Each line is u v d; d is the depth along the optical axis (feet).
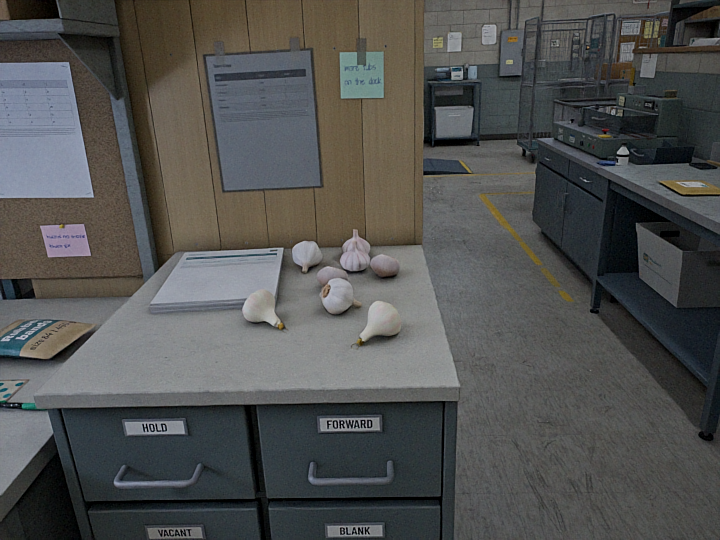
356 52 3.799
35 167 4.042
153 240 4.264
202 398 2.469
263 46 3.804
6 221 4.196
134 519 2.807
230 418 2.581
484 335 9.609
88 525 2.831
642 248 9.545
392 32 3.753
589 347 9.088
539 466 6.530
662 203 7.446
